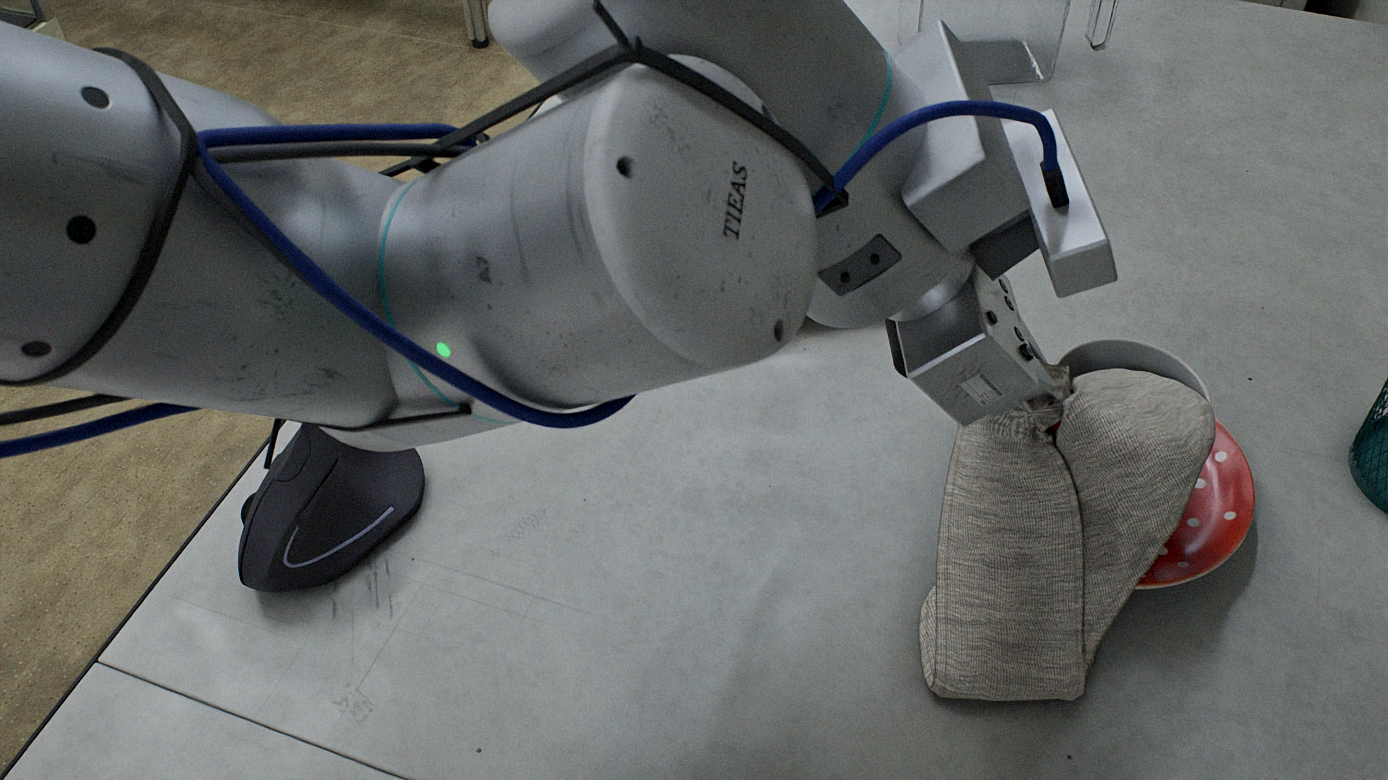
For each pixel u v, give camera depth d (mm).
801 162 427
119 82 342
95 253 327
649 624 601
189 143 334
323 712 571
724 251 361
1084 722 557
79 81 331
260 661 591
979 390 512
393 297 408
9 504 1802
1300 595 602
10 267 314
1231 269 777
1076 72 945
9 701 1566
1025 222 495
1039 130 458
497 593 616
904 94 450
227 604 615
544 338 372
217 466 1846
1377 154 862
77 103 326
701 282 352
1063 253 468
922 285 473
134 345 348
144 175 334
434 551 636
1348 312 746
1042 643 560
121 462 1856
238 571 595
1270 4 1521
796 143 398
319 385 411
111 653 596
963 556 593
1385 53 959
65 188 319
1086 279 477
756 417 697
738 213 369
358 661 590
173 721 569
